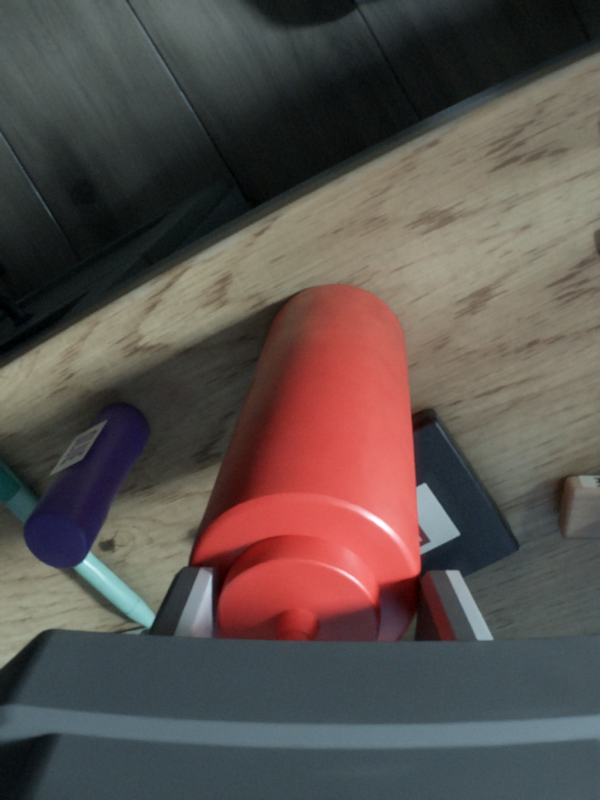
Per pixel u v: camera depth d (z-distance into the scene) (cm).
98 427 32.9
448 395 33.6
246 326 33.2
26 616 41.1
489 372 33.0
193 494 36.8
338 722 10.2
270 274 32.2
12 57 99.2
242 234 31.6
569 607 37.5
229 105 100.0
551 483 34.8
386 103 98.0
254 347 33.5
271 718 10.3
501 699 10.6
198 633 15.9
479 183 29.8
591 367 32.4
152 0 94.9
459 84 96.0
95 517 28.6
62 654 11.6
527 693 10.7
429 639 16.6
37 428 36.2
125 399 35.1
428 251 31.1
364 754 9.9
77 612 40.6
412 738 10.1
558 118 28.4
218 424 35.1
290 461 19.2
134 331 33.7
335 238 31.3
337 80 97.4
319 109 99.2
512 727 10.1
